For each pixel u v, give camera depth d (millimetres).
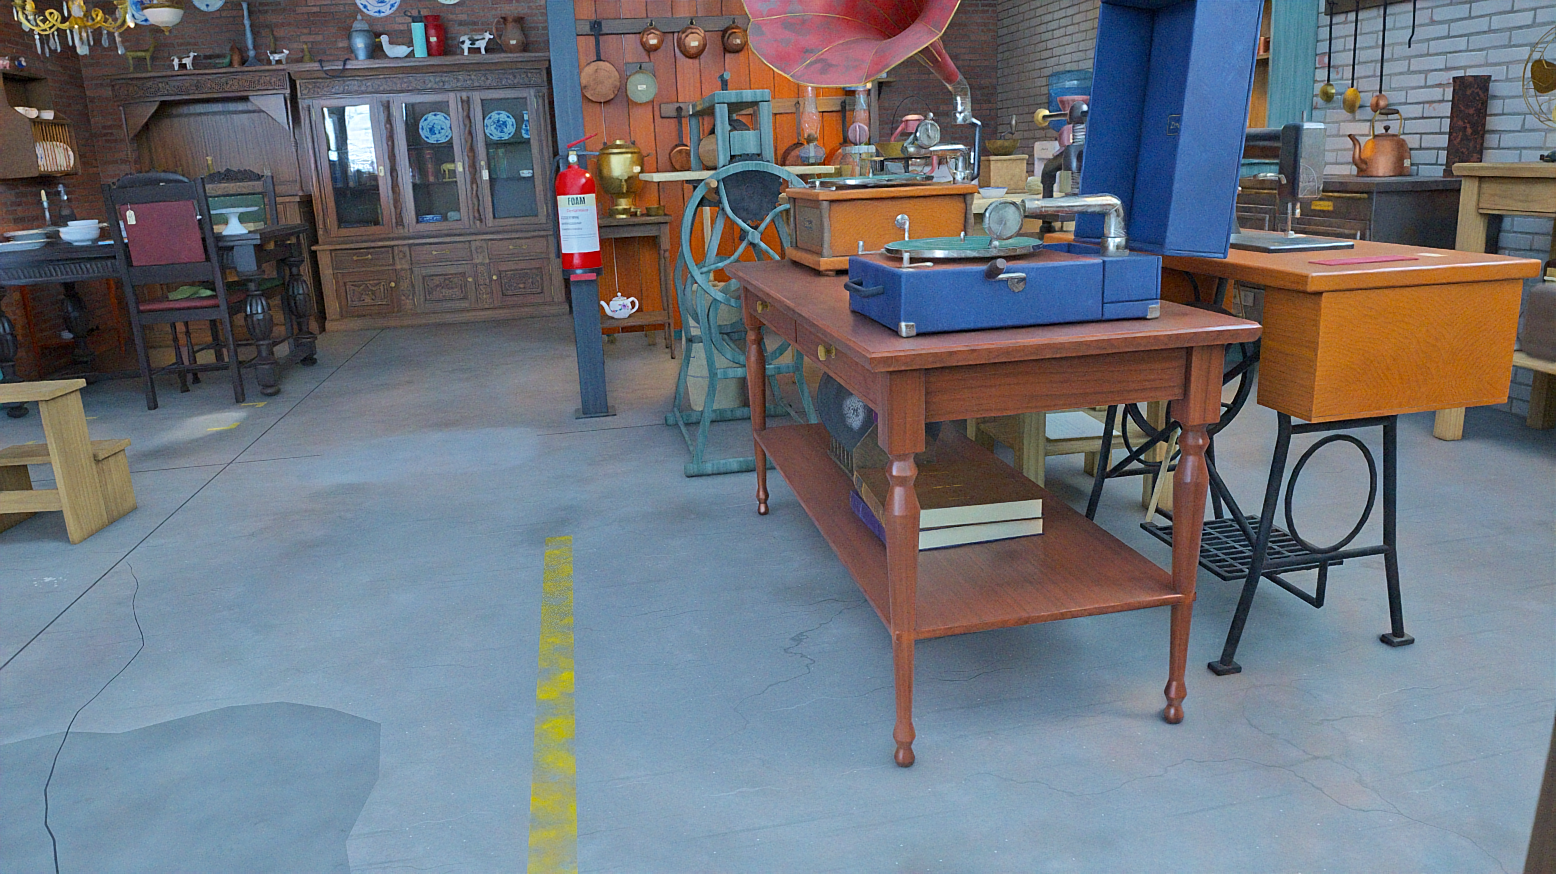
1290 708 1731
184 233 4362
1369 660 1874
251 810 1576
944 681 1888
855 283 1662
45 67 5858
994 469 2060
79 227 4445
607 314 5170
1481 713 1675
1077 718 1741
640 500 2992
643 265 5349
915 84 7356
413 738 1772
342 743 1761
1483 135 3378
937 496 1915
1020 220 1499
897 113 7384
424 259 6628
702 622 2180
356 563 2597
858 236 2306
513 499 3053
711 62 5159
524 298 6810
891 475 1493
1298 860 1358
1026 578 1729
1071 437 2670
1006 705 1795
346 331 6627
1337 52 4109
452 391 4615
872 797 1554
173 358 5928
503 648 2099
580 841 1480
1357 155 3715
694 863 1423
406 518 2925
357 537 2787
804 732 1742
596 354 3972
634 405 4177
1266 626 2031
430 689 1941
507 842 1483
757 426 2745
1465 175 3017
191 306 4502
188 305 4497
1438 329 1582
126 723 1849
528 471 3331
